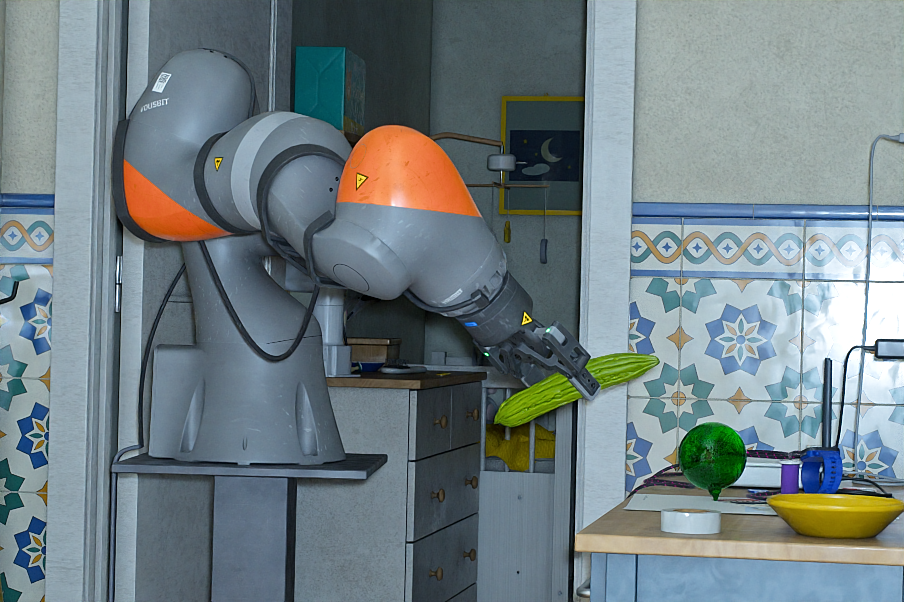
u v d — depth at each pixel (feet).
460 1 24.557
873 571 6.917
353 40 20.990
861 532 7.071
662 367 11.945
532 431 20.175
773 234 11.838
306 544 17.430
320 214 7.657
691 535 7.072
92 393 12.571
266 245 9.628
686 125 11.936
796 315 11.811
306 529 17.431
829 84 11.792
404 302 23.505
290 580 9.777
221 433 9.443
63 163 12.577
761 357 11.844
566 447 20.050
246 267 9.629
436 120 24.596
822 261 11.788
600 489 11.970
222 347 9.540
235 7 14.525
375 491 17.327
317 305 17.596
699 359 11.908
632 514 7.774
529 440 20.199
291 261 7.685
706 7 11.922
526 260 24.386
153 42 12.974
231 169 7.849
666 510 7.217
